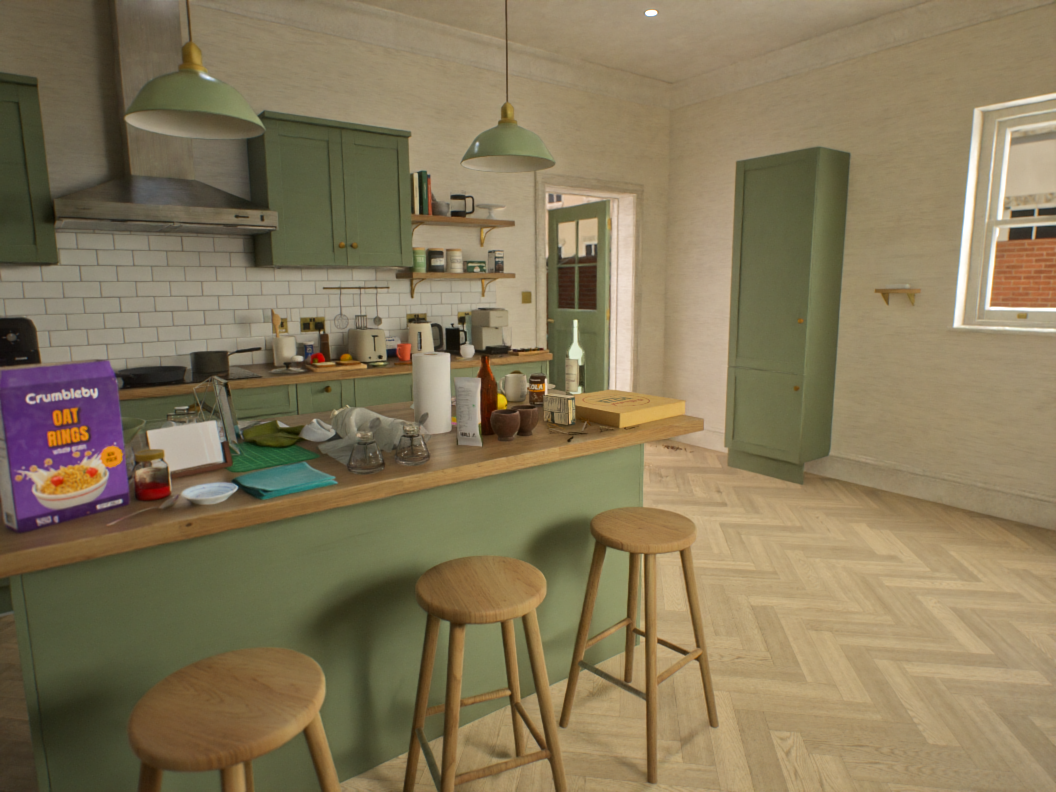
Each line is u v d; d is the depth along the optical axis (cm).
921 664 234.3
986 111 377.1
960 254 383.6
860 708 210.3
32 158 276.5
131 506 131.8
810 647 245.7
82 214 276.9
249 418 316.4
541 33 414.7
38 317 310.8
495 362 392.8
